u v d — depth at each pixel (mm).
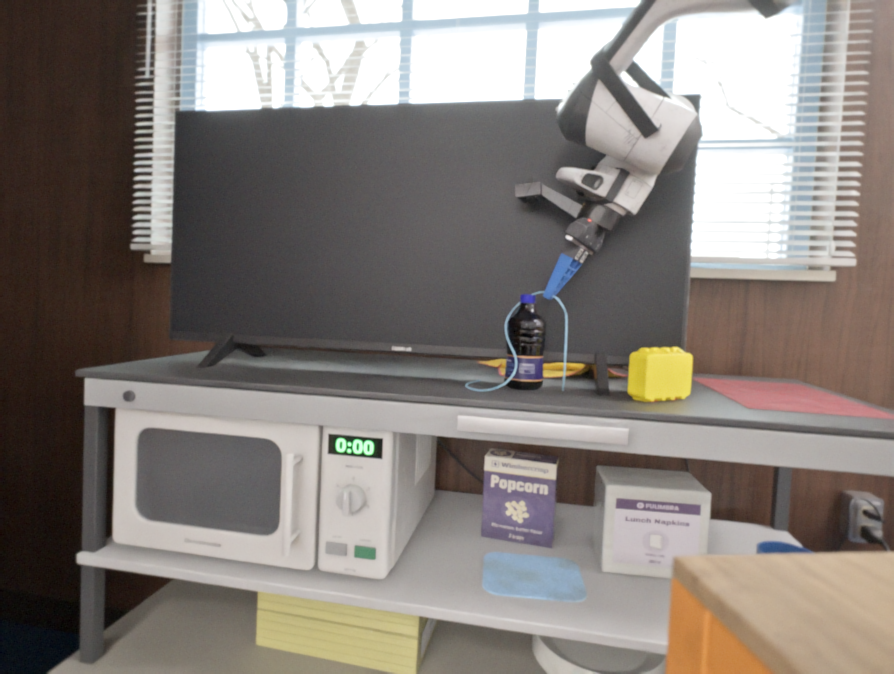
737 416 703
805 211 1218
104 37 1437
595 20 1307
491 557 932
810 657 254
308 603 953
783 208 1253
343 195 982
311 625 949
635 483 903
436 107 944
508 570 890
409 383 868
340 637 937
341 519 828
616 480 914
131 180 1434
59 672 890
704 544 874
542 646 922
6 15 1495
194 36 1501
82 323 1478
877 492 1115
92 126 1452
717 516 1177
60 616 1516
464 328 947
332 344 996
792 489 1146
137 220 1435
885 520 1114
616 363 899
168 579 1451
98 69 1443
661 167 689
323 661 940
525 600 807
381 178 967
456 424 758
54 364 1501
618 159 720
